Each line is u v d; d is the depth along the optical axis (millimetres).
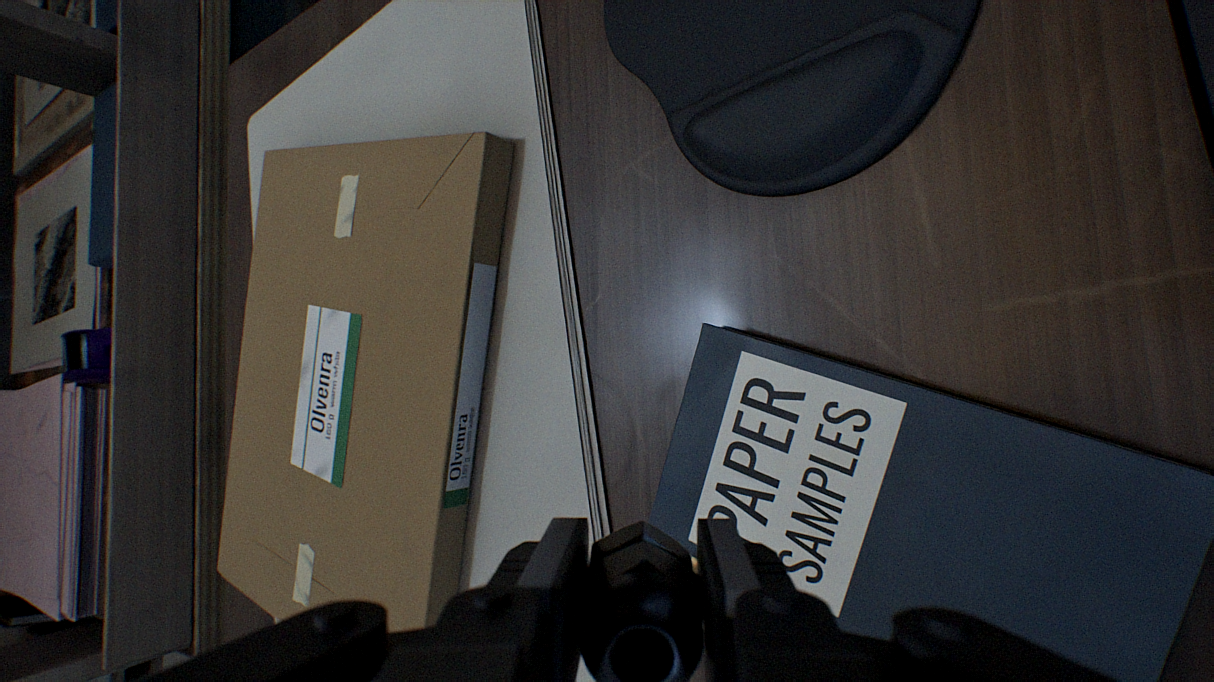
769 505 287
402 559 419
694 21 343
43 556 852
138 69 670
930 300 275
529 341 398
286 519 504
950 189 272
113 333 631
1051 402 248
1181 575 206
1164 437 228
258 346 543
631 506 358
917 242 279
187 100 706
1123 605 214
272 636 73
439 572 408
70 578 803
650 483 352
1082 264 244
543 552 103
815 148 292
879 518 260
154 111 678
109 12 719
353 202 469
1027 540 230
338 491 464
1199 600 221
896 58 271
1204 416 222
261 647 70
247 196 640
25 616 1976
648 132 363
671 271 350
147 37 680
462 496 414
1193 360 225
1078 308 244
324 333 483
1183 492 206
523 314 401
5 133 1973
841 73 281
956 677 65
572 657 100
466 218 398
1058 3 253
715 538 109
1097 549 218
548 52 411
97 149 723
